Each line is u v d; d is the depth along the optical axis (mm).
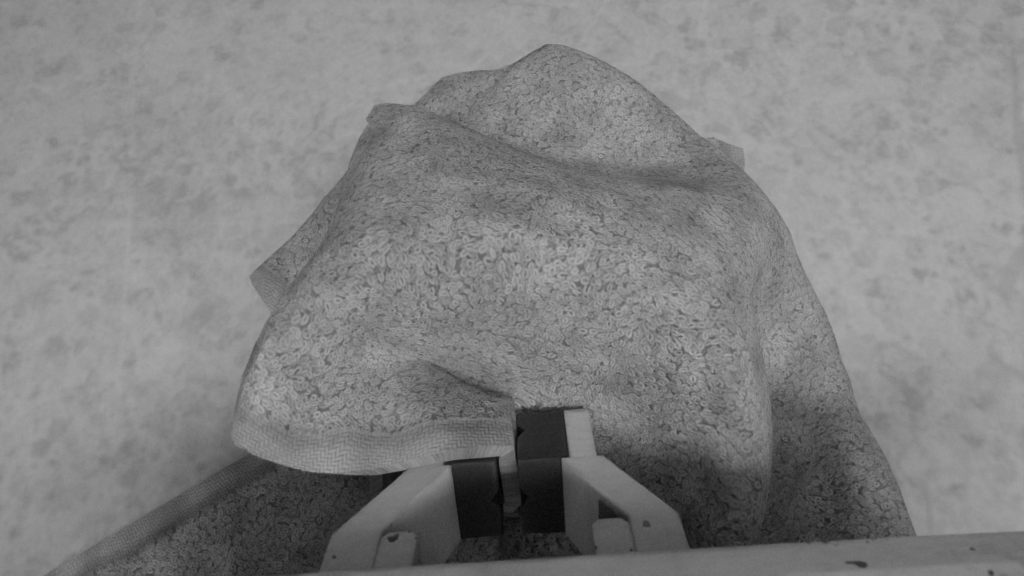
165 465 186
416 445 117
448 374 136
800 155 211
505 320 124
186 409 192
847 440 164
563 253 120
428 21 239
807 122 215
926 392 183
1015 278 193
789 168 210
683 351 123
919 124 213
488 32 236
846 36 227
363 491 177
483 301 121
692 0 236
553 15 237
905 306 192
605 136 182
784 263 168
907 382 184
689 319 122
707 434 124
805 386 171
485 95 189
